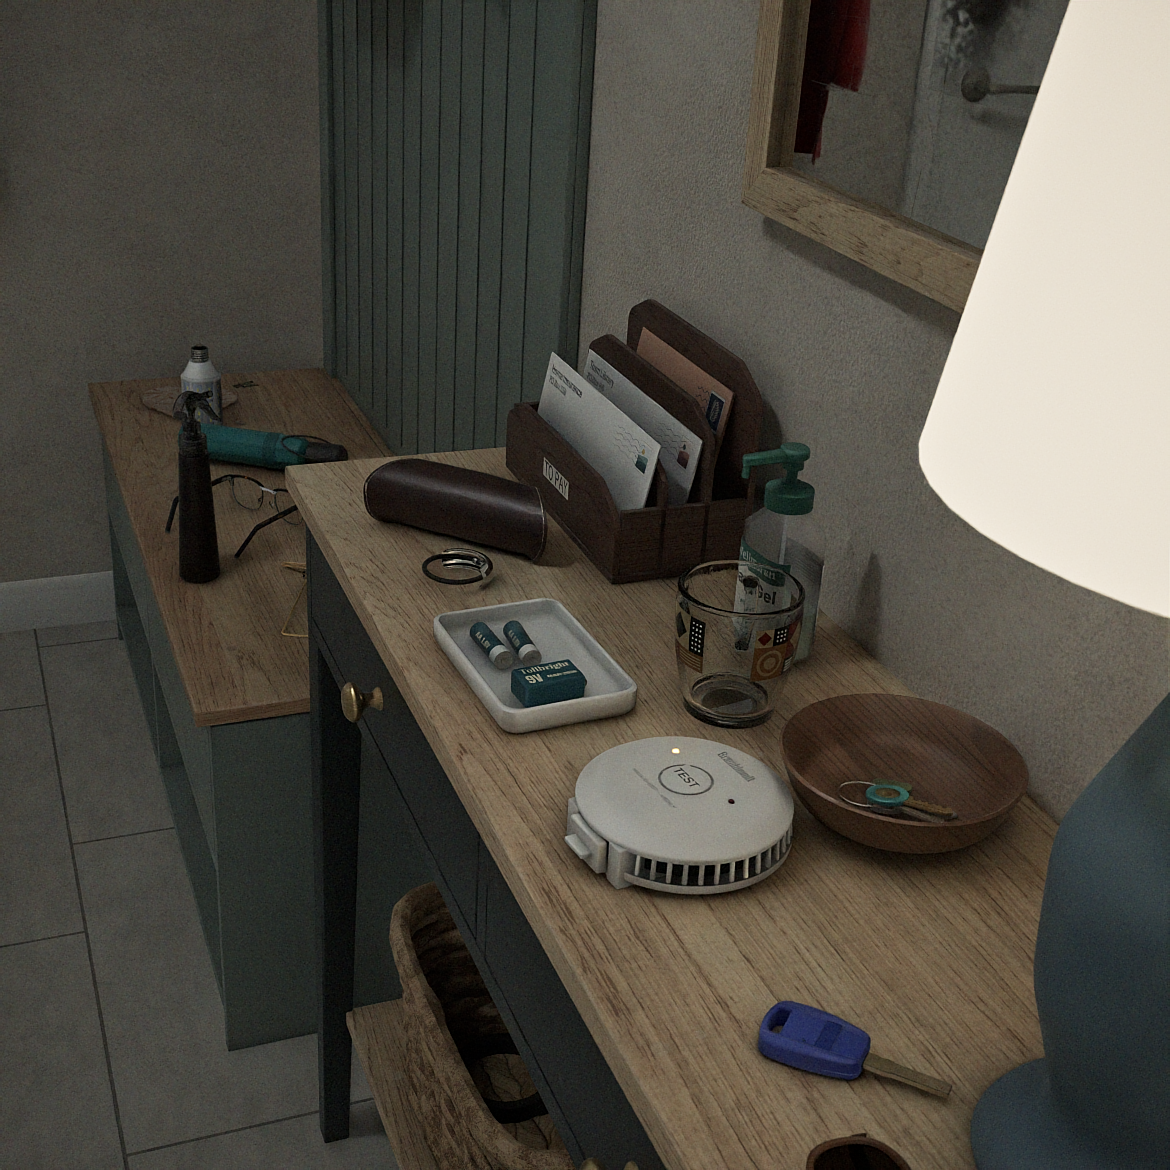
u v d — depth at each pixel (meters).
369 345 2.444
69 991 1.969
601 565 1.271
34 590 2.783
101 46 2.457
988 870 0.935
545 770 1.007
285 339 2.765
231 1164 1.734
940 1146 0.736
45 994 1.962
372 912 1.878
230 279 2.685
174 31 2.486
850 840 0.955
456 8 1.865
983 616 1.037
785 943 0.864
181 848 2.146
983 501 0.535
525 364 1.780
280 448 2.264
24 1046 1.879
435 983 1.604
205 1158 1.740
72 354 2.642
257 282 2.704
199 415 2.382
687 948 0.855
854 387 1.155
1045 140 0.521
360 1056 1.641
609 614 1.209
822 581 1.232
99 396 2.534
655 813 0.902
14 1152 1.733
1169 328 0.471
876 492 1.143
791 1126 0.742
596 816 0.907
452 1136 1.401
